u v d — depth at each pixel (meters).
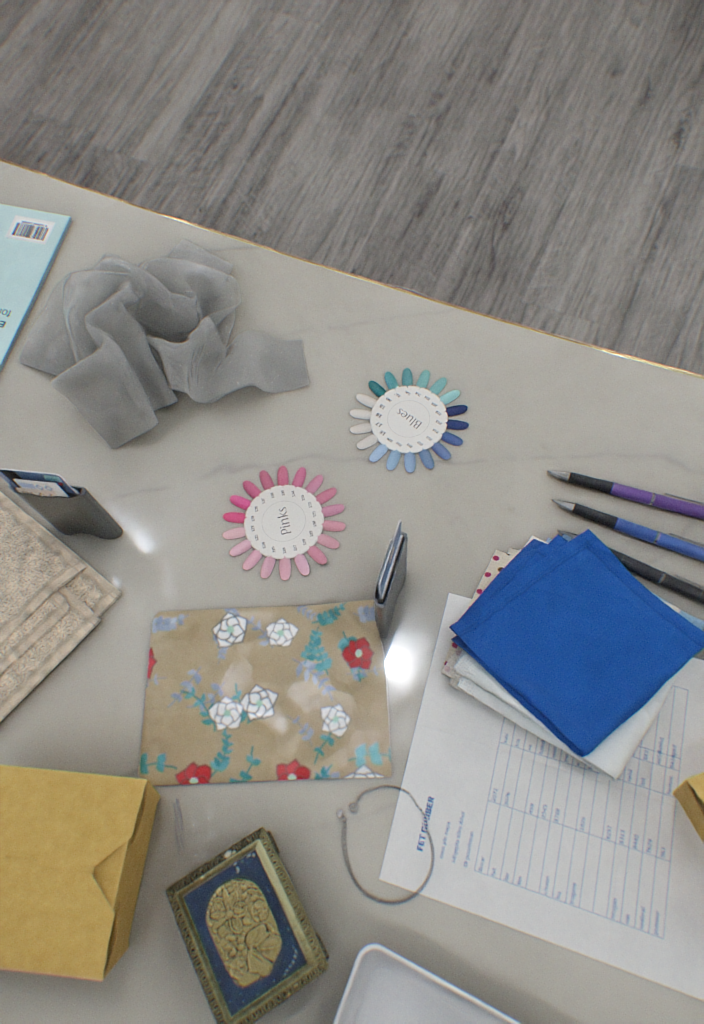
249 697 0.576
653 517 0.609
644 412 0.646
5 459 0.674
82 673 0.594
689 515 0.605
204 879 0.495
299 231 1.766
